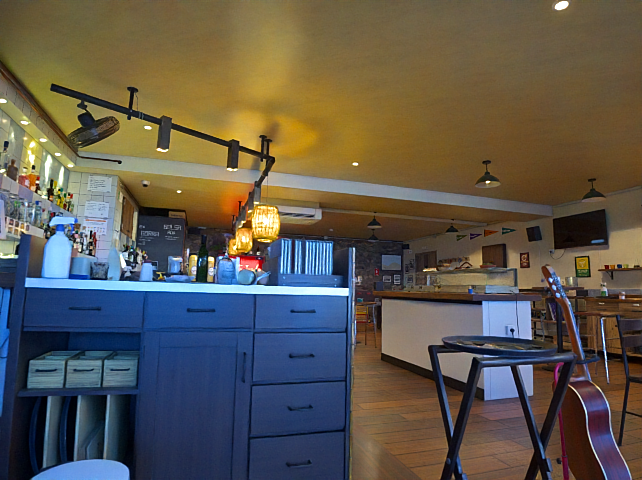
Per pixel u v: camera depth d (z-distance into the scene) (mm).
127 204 6377
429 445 2291
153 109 3482
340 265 1838
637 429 2524
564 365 1313
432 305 4120
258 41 2476
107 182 4912
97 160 4671
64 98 3277
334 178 5564
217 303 1553
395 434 2466
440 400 1360
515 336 3451
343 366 1678
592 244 5945
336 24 2293
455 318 3732
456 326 3709
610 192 5811
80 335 1872
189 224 9812
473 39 2381
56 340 1688
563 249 6566
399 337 4746
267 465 1529
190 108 3453
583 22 2164
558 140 3910
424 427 2602
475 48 2471
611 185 5438
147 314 1469
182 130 3394
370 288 11458
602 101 3065
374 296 8613
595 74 2687
